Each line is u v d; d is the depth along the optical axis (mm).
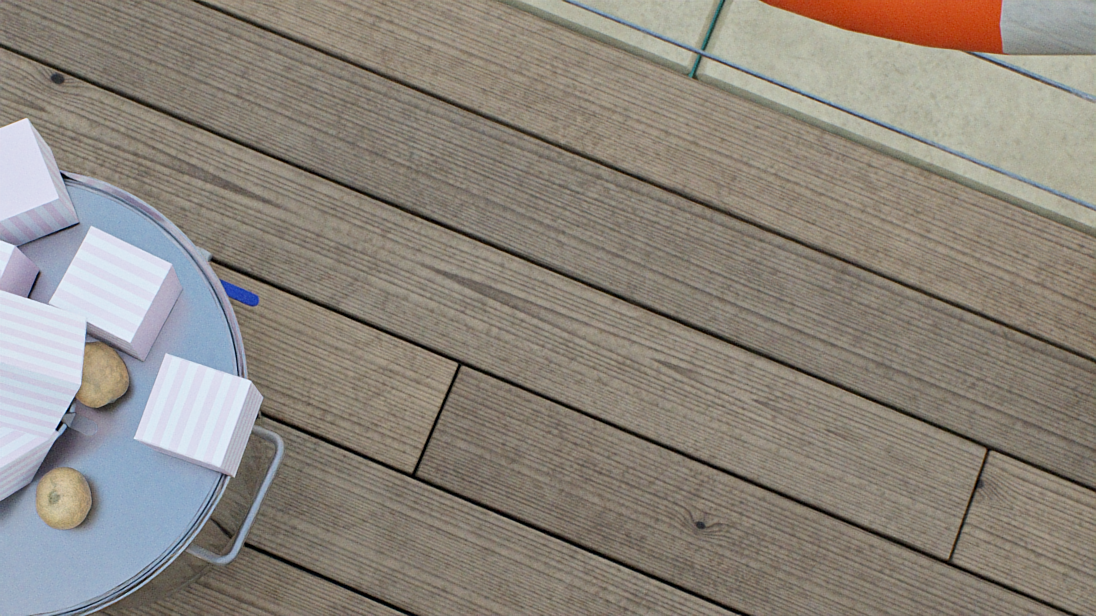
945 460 1329
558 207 1367
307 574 1304
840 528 1317
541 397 1357
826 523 1318
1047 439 1334
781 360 1346
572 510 1317
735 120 1385
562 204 1368
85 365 876
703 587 1306
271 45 1393
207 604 1298
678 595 1305
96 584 898
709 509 1319
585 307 1351
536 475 1322
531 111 1384
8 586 897
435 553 1309
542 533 1315
